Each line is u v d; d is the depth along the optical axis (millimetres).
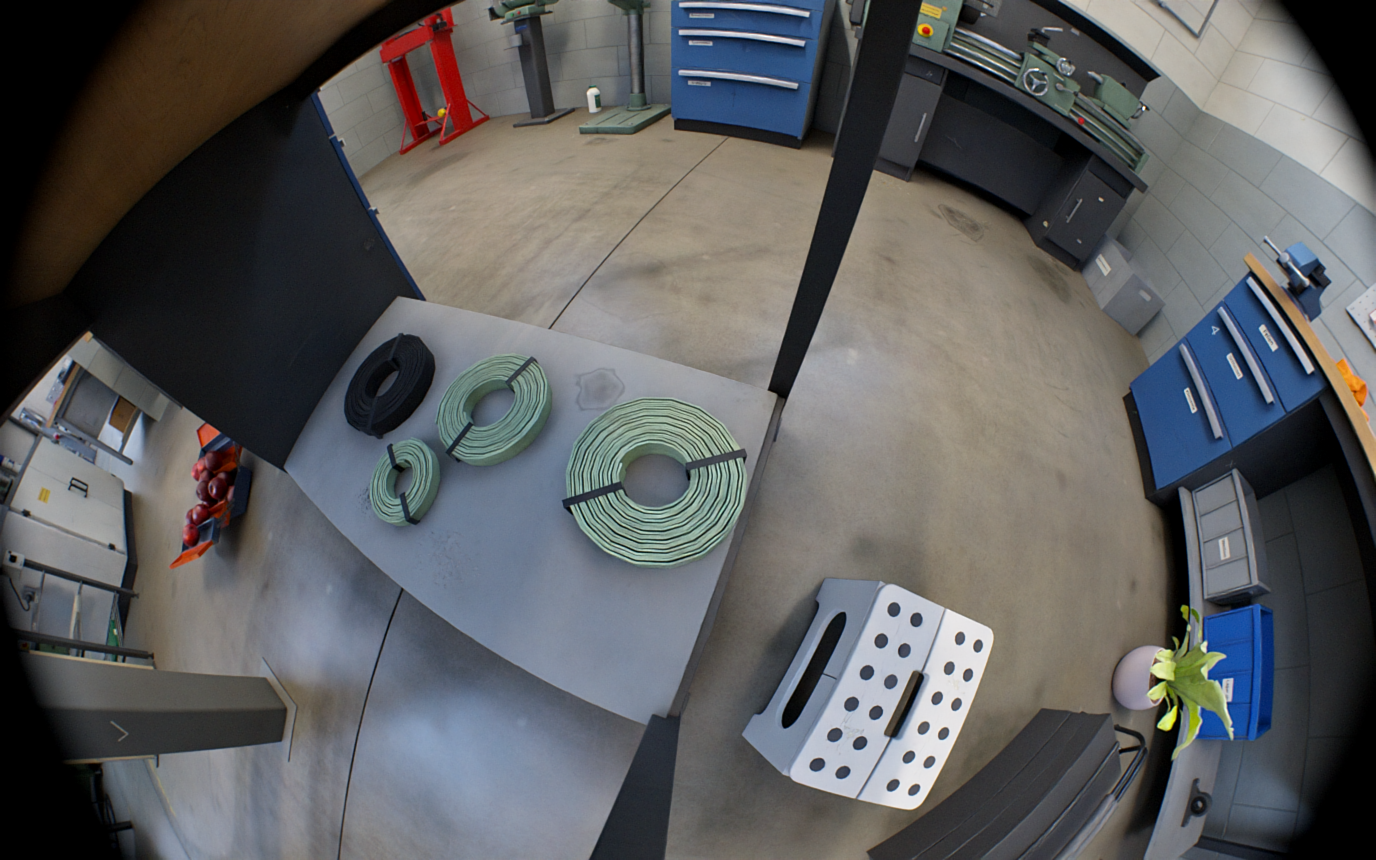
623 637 443
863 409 819
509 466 546
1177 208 680
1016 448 790
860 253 1110
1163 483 625
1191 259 675
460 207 1263
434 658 528
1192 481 519
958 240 1255
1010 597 615
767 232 1129
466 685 513
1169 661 293
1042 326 1048
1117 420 869
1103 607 573
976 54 760
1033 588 620
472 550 481
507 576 469
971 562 656
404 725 444
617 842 120
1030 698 497
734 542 529
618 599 467
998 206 1586
